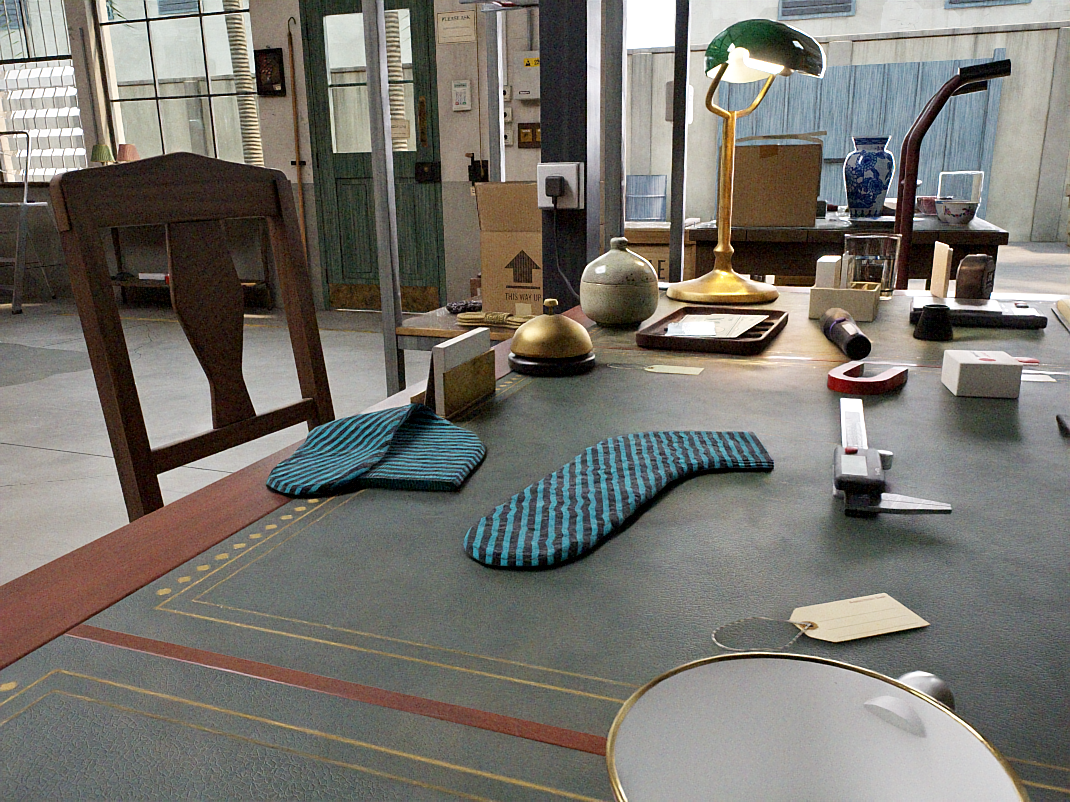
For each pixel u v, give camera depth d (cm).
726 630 36.7
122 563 43.8
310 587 41.0
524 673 33.8
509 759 28.8
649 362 87.6
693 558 43.5
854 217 240.7
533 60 514.2
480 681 33.3
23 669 34.6
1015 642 35.4
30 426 343.1
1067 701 31.5
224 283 129.6
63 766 28.8
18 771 28.6
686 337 92.0
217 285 128.5
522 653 35.2
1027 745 29.1
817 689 23.0
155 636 36.9
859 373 80.1
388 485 53.8
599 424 66.6
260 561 43.9
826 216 283.8
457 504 51.0
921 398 72.6
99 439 324.8
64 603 39.8
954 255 221.0
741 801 23.3
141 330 553.3
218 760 29.0
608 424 66.5
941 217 243.6
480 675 33.7
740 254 239.4
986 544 44.6
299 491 52.3
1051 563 42.4
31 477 284.7
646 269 104.9
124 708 31.9
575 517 47.1
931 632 36.3
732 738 23.3
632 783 20.6
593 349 94.4
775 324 98.5
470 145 552.9
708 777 23.2
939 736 20.9
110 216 112.8
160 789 27.7
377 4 208.8
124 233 669.6
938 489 52.2
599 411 70.2
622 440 60.2
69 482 279.5
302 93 585.0
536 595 39.9
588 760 28.7
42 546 231.2
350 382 407.4
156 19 618.9
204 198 125.9
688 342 92.0
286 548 45.4
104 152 629.5
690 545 45.0
